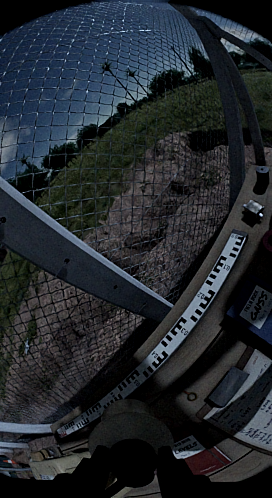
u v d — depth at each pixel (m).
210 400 0.219
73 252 0.388
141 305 0.626
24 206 0.280
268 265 0.302
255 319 0.250
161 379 0.323
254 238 0.360
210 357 0.289
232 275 0.361
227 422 0.154
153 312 0.701
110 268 0.473
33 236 0.314
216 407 0.198
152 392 0.311
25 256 0.316
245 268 0.344
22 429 0.557
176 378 0.304
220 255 0.388
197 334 0.342
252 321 0.252
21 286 4.333
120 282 0.515
